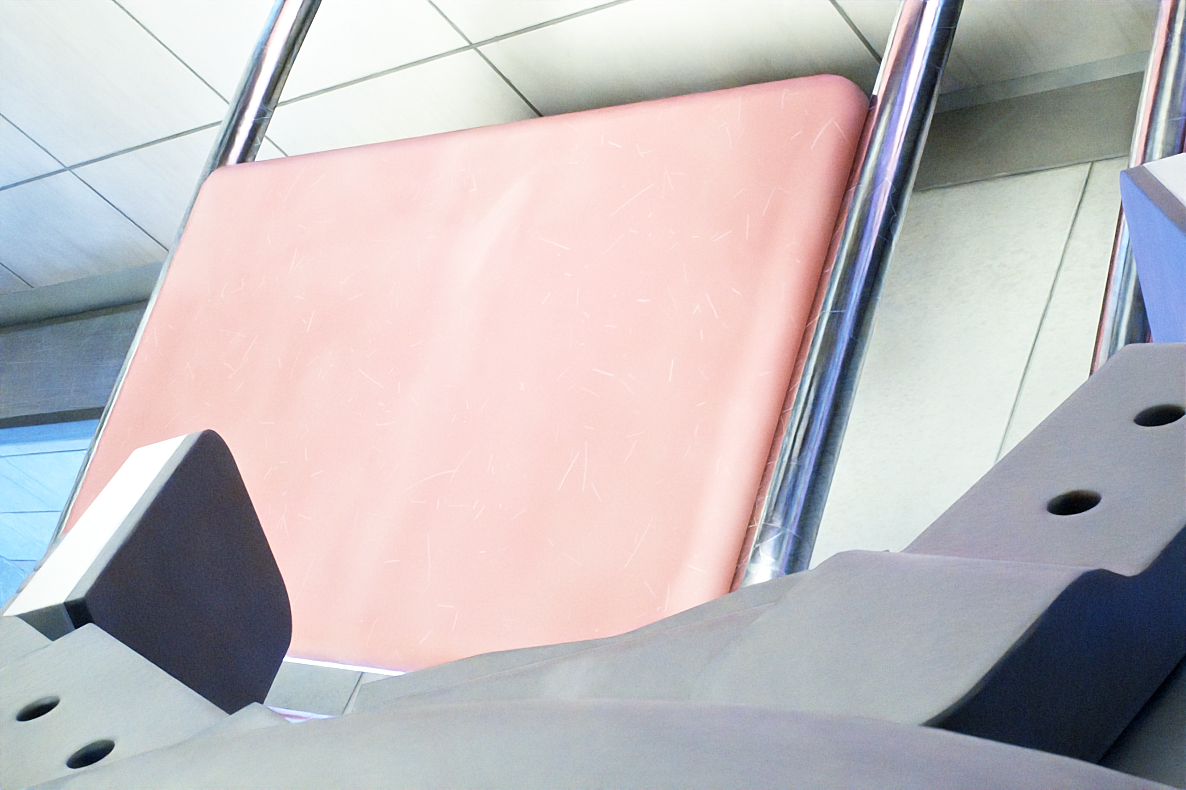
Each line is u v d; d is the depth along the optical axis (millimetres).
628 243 618
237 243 771
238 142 840
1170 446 85
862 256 567
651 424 573
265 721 81
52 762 90
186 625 146
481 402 628
